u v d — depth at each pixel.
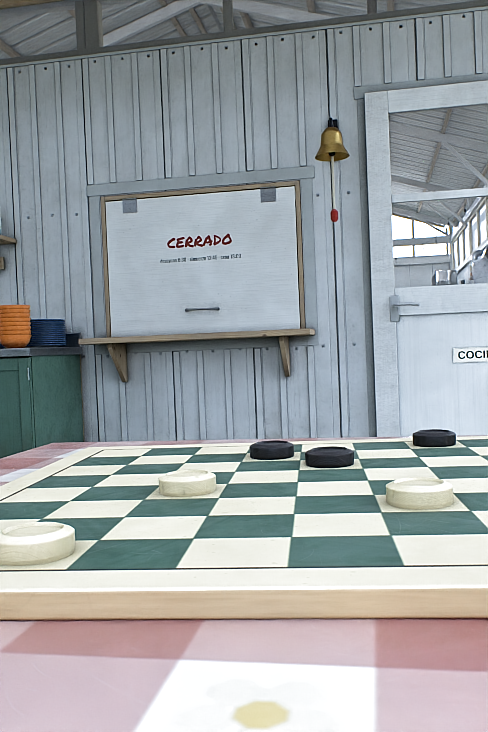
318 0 6.421
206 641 0.239
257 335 3.539
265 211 3.785
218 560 0.290
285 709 0.192
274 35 3.751
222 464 0.536
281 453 0.549
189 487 0.421
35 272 4.034
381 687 0.202
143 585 0.263
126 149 3.917
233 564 0.284
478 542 0.301
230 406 3.847
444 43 3.593
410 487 0.369
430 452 0.553
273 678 0.211
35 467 0.638
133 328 3.934
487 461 0.501
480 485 0.419
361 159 3.688
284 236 3.770
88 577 0.275
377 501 0.388
